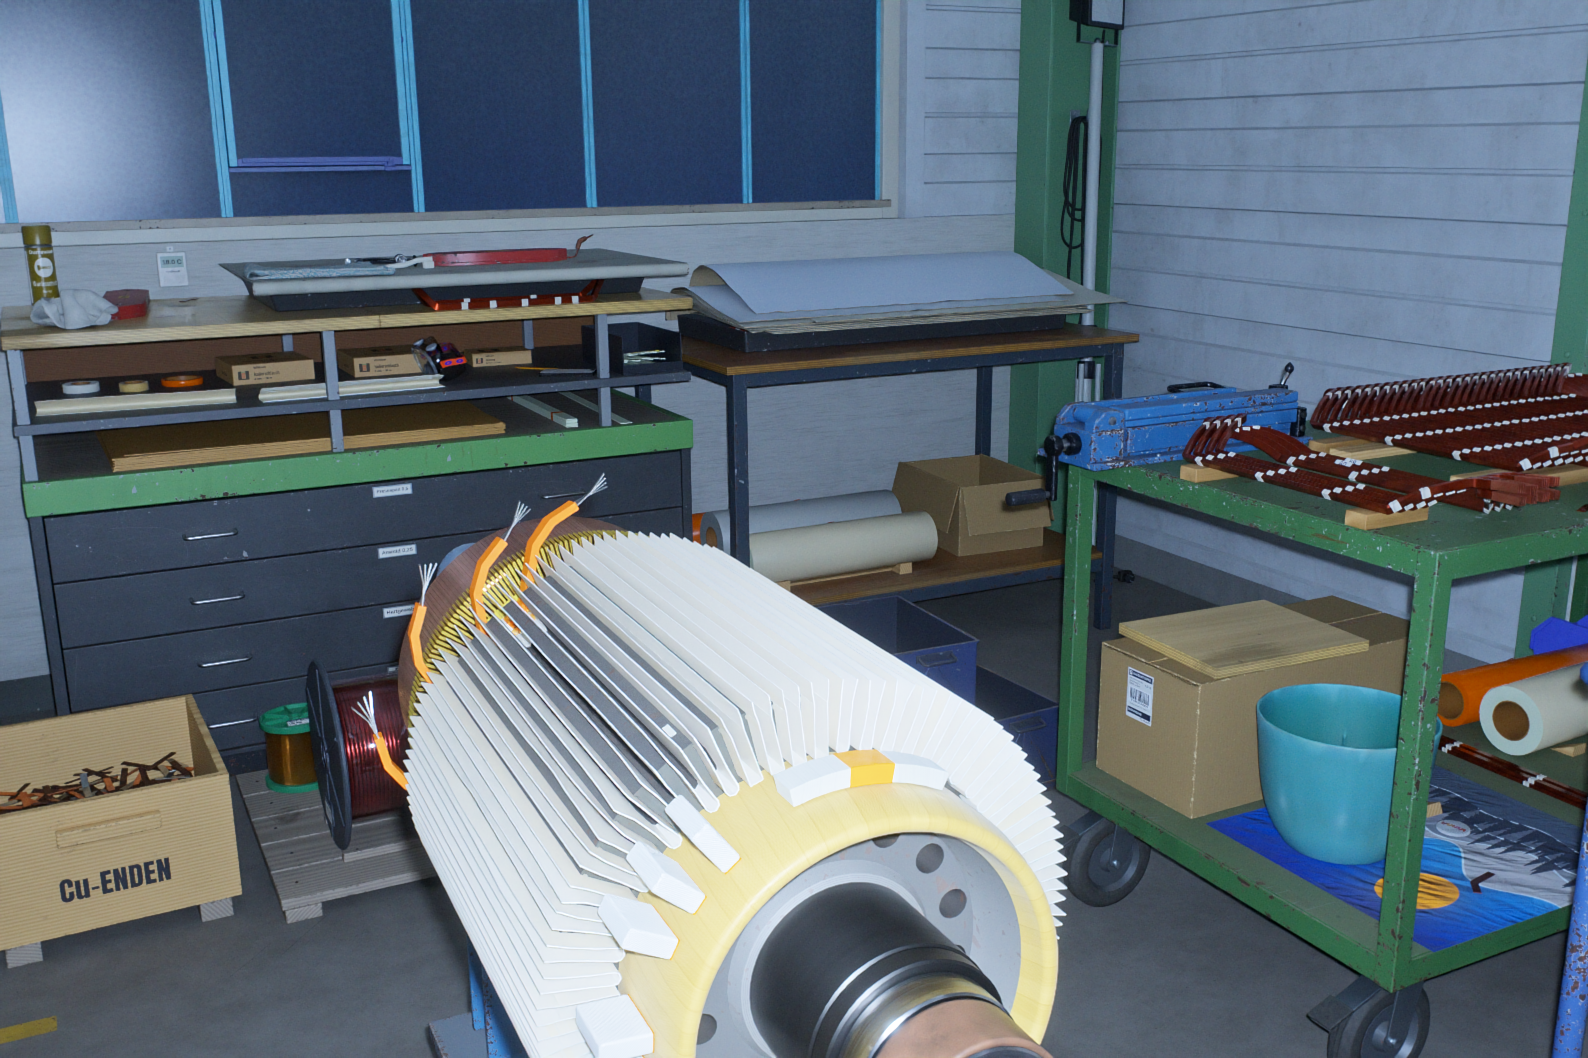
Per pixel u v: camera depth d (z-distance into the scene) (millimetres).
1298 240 4396
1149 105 4894
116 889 2829
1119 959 2769
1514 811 2722
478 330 4274
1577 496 2367
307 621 3564
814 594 4170
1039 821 1056
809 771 914
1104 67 5021
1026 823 1041
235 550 3450
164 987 2700
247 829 3324
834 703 957
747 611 1102
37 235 3627
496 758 1092
